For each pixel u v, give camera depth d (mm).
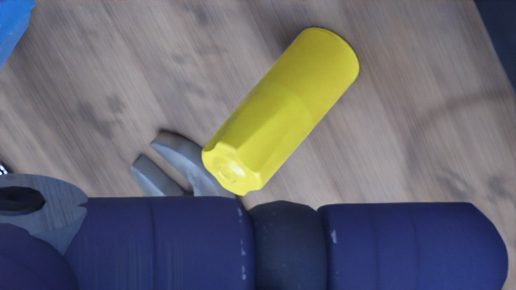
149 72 324
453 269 149
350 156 301
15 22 327
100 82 340
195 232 145
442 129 276
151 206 148
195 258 144
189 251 144
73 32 331
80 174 379
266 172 258
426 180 291
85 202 148
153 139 337
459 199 289
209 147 261
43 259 137
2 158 400
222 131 263
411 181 294
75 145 369
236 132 258
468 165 279
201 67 310
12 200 147
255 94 265
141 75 327
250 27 290
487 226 153
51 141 375
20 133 383
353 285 148
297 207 151
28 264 136
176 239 145
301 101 265
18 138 385
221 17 293
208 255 145
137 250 144
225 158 258
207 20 297
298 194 323
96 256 143
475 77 260
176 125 333
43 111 366
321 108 269
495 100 262
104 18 319
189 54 309
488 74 258
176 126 333
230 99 312
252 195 335
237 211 148
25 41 347
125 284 143
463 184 285
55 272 138
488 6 186
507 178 275
